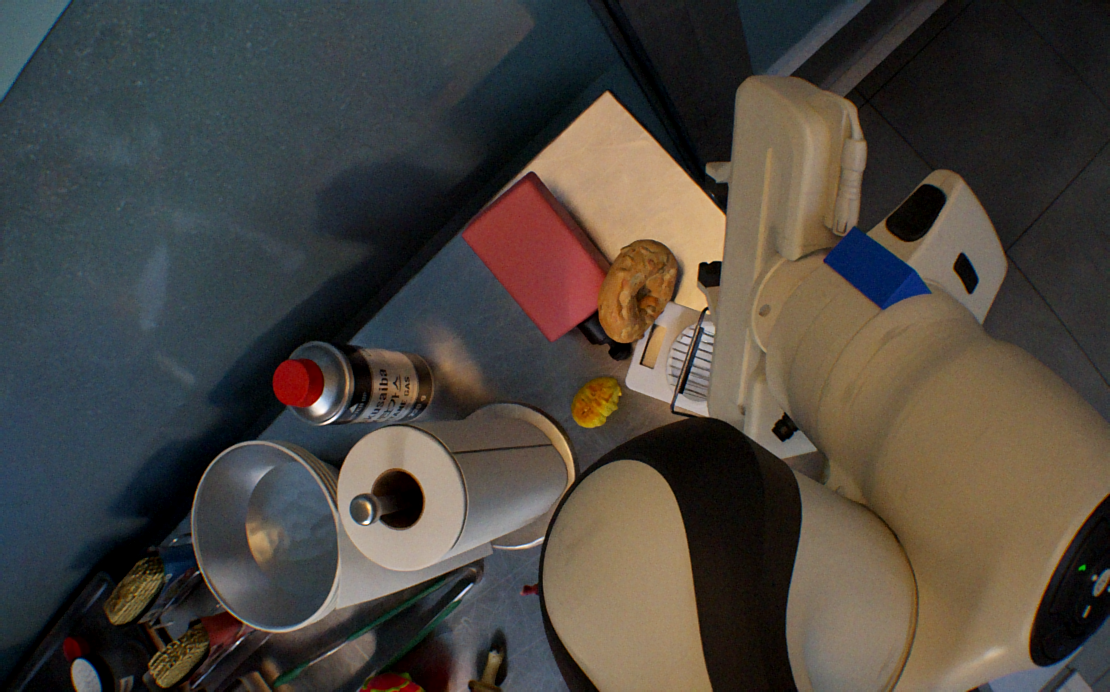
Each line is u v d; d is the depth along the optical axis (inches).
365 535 24.26
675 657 8.71
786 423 14.51
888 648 10.30
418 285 34.76
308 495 34.41
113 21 86.94
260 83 78.58
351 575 25.39
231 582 33.54
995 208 57.52
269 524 34.98
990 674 9.65
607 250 32.39
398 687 31.46
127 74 85.17
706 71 38.58
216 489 33.79
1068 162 55.64
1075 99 55.49
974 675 9.72
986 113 57.92
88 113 86.92
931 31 59.46
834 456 12.83
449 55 72.16
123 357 54.68
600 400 31.16
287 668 35.92
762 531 9.04
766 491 9.41
